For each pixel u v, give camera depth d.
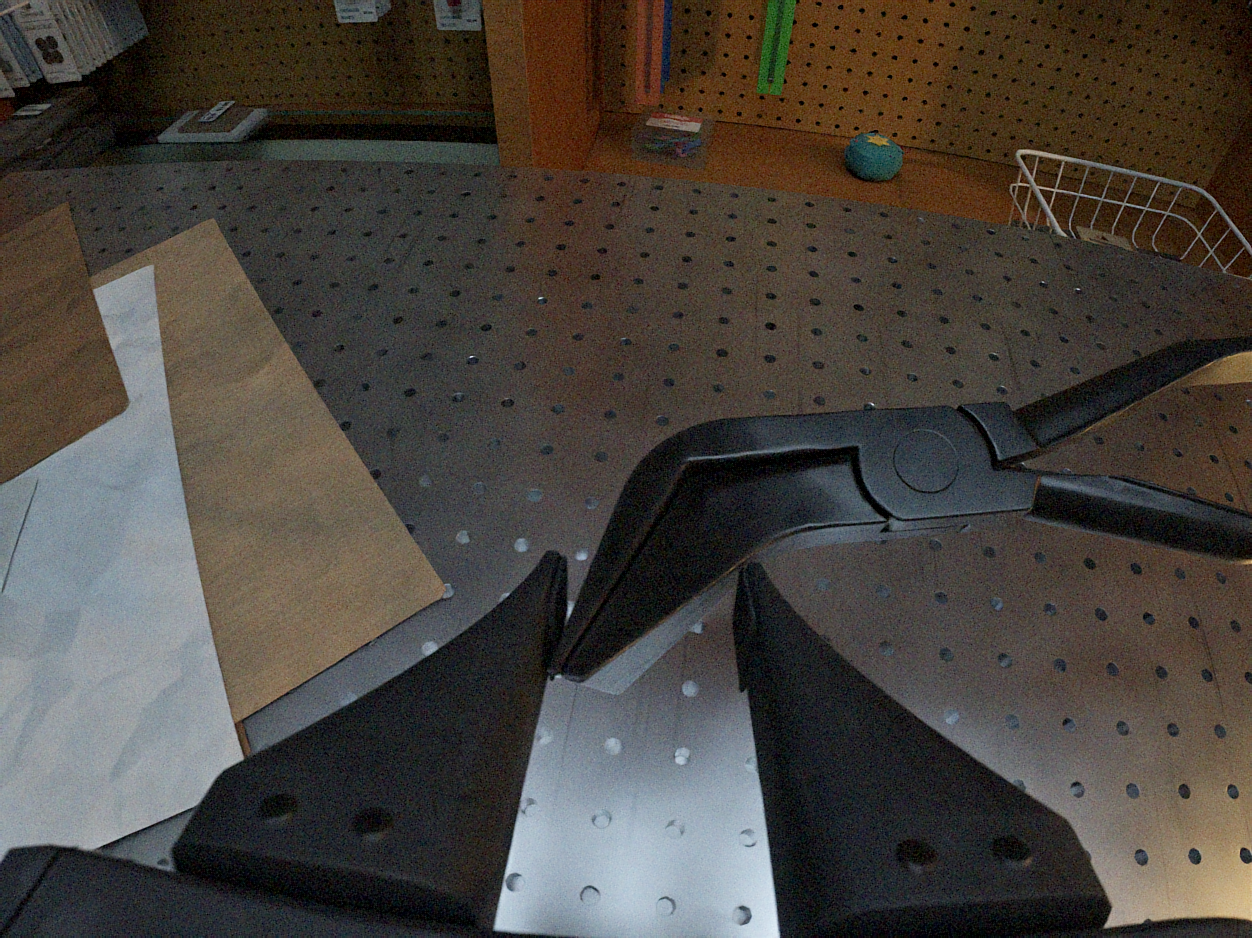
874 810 0.079
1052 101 0.763
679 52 0.806
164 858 0.212
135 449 0.315
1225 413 0.350
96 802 0.217
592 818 0.230
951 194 0.791
